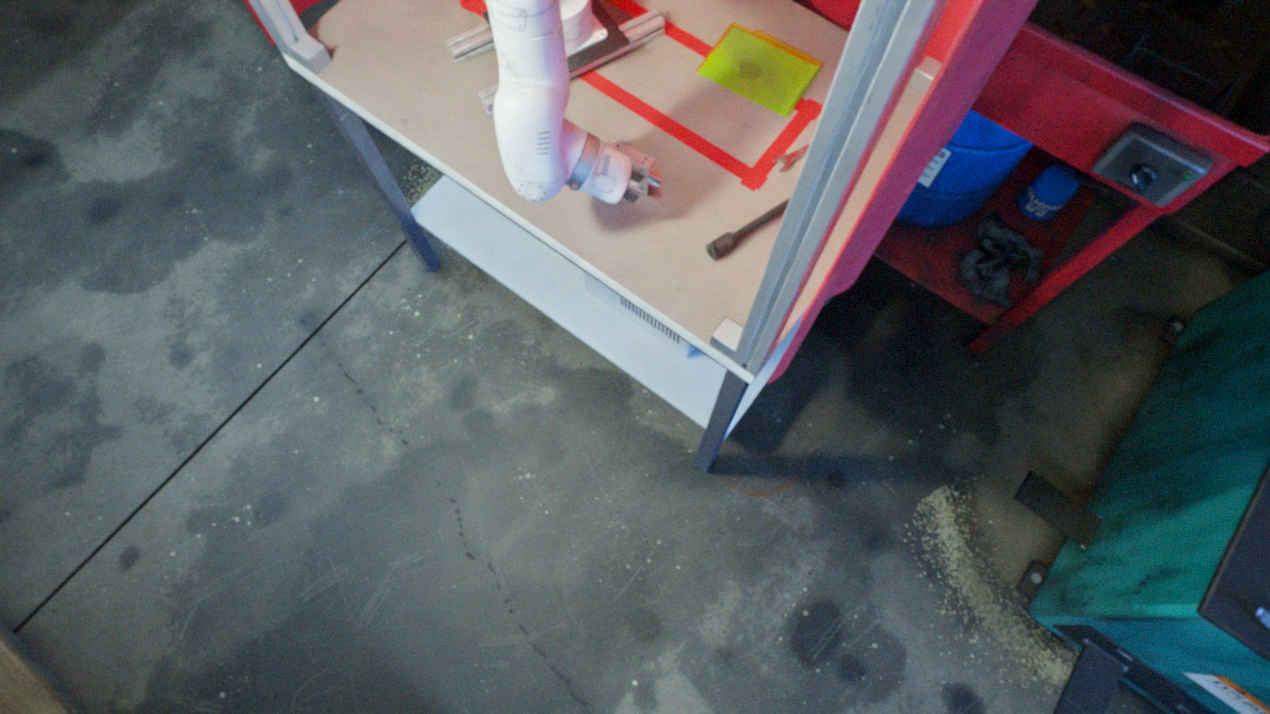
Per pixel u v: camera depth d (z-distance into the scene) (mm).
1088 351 1874
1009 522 1727
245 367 1881
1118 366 1860
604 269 1086
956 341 1887
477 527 1735
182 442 1814
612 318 1670
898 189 797
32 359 1895
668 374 1622
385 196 1610
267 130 2137
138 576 1705
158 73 2211
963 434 1802
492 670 1626
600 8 1214
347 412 1837
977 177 1623
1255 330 1540
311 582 1695
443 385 1859
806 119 1176
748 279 1078
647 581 1688
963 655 1628
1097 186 1365
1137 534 1429
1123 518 1516
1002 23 576
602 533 1727
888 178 548
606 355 1639
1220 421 1429
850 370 1862
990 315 1748
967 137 1500
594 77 1210
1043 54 1114
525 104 839
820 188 613
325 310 1935
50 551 1727
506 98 845
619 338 1653
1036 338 1888
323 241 2007
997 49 621
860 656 1629
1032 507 1596
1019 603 1665
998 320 1708
